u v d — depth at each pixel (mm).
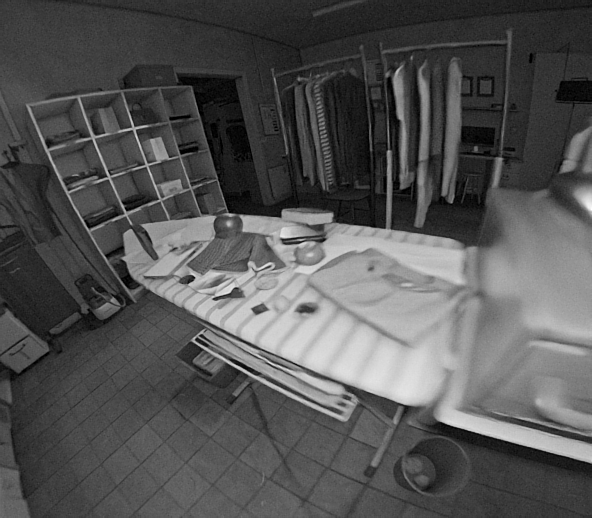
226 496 648
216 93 4373
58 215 1469
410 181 1092
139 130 1562
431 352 227
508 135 2375
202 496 646
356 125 1030
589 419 78
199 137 2001
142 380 1179
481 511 451
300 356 256
